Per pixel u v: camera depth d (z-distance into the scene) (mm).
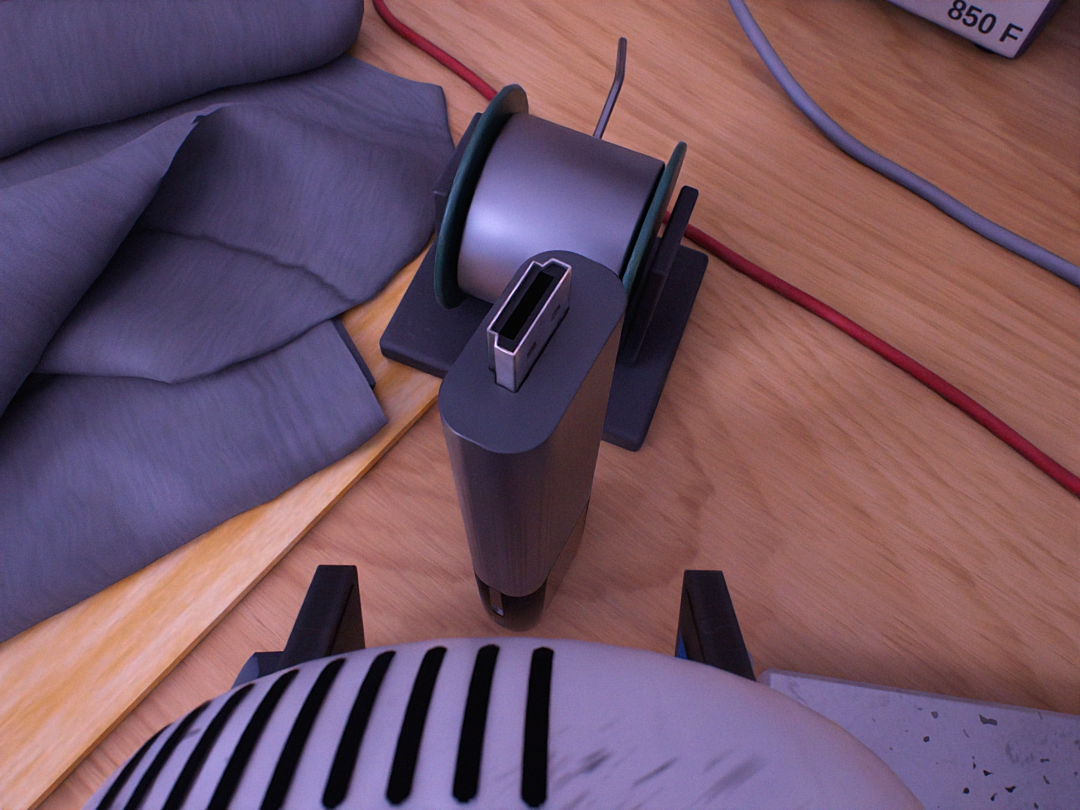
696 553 191
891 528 194
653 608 185
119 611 179
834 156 248
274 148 206
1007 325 221
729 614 86
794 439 205
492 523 118
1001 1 249
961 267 229
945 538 193
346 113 245
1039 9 244
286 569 188
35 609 173
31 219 181
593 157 167
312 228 216
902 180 240
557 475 112
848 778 57
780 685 169
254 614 183
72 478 185
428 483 198
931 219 237
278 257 214
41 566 172
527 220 164
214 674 177
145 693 173
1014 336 219
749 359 215
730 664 80
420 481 198
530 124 171
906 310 223
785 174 244
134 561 179
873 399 210
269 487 187
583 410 108
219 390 199
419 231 222
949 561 191
